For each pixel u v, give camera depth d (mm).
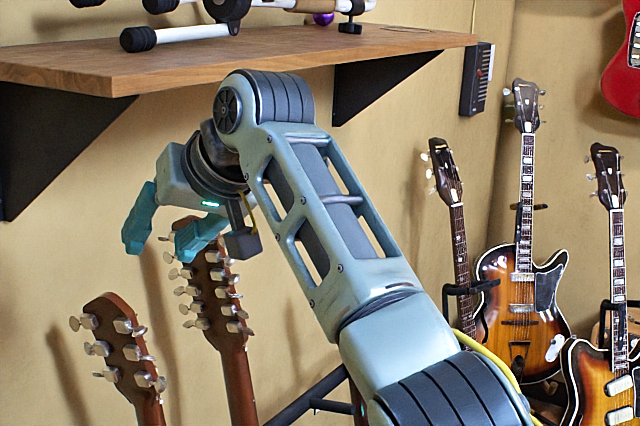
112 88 783
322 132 635
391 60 1669
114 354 1100
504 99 2822
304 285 586
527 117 2674
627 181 2703
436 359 522
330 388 1646
